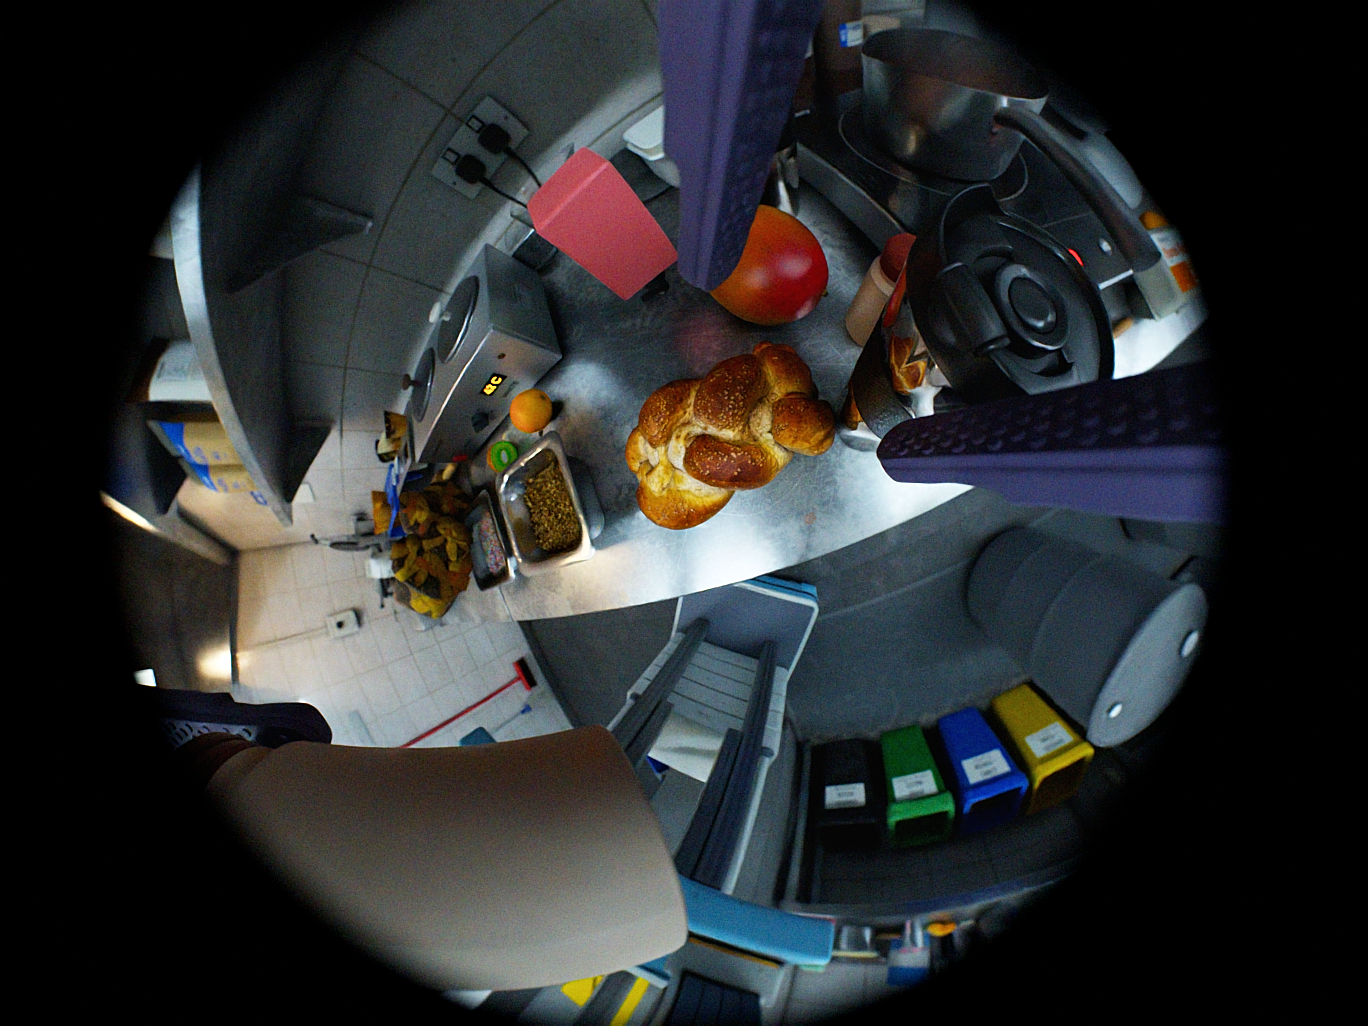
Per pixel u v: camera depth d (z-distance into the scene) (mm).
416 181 166
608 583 352
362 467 673
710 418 209
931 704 704
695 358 281
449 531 390
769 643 875
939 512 763
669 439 241
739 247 52
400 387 516
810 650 1011
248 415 117
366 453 632
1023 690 431
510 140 180
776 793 633
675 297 287
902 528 840
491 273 271
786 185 164
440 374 329
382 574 727
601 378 340
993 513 640
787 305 177
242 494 290
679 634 1043
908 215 116
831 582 978
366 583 1044
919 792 404
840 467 222
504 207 286
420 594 338
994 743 355
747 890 266
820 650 990
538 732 1488
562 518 353
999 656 562
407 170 143
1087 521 363
